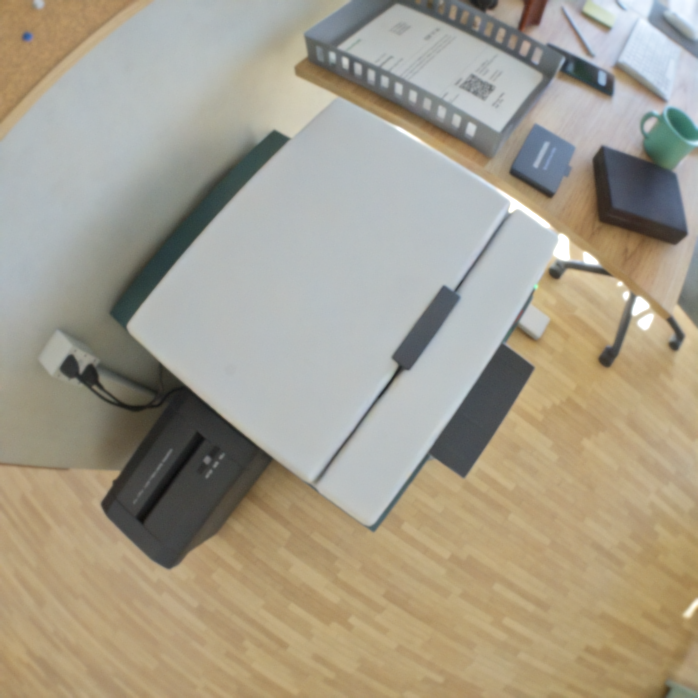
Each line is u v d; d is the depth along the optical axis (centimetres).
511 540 120.3
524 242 53.3
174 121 60.0
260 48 63.7
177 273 51.6
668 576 115.6
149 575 116.3
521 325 131.5
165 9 42.8
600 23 74.2
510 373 62.4
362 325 50.3
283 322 50.3
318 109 92.8
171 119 59.2
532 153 61.7
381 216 53.4
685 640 108.8
